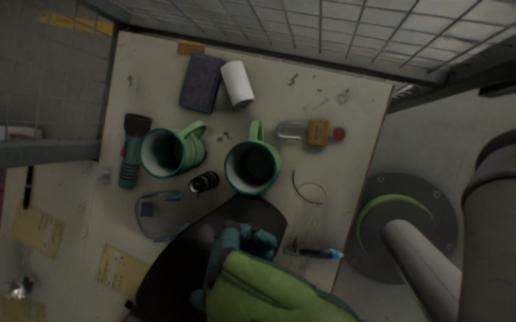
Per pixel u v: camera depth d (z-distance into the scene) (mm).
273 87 553
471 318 162
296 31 1394
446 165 1303
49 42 1716
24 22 1742
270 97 556
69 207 689
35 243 722
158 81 606
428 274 786
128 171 603
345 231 549
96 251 683
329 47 554
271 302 172
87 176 669
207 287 200
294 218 568
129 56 616
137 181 640
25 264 737
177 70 594
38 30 1725
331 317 159
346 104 527
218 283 193
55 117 1757
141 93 617
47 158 536
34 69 1758
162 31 630
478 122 1259
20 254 738
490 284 170
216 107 583
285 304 168
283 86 549
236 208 411
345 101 526
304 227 566
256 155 569
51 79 1738
